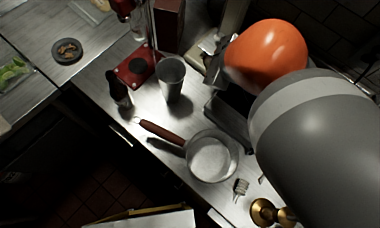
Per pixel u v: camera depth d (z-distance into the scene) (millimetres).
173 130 751
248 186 707
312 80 223
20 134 1277
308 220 201
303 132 189
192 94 804
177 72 710
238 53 366
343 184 175
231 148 705
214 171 711
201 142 740
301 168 189
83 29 862
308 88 216
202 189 692
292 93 221
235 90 750
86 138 1435
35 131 1358
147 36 731
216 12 946
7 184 1458
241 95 745
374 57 594
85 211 1441
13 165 1015
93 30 865
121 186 1512
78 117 1031
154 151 721
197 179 673
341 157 174
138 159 1585
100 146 1594
